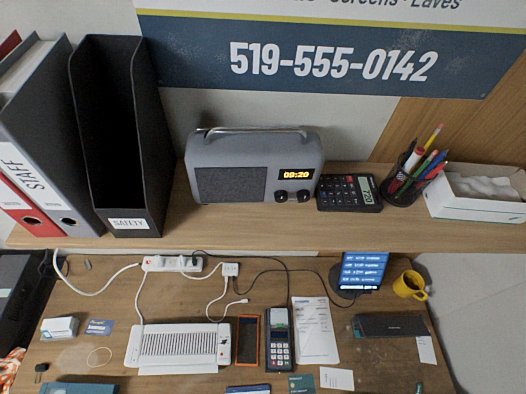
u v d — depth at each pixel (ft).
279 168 1.642
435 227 1.964
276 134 1.705
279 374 2.994
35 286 3.323
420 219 1.998
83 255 3.668
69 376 2.888
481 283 2.852
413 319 3.226
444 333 3.357
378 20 1.442
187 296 3.426
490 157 2.304
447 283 3.325
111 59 1.542
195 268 3.542
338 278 3.199
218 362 2.850
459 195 1.996
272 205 2.004
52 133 1.329
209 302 3.398
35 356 2.976
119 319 3.233
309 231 1.892
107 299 3.357
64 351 3.017
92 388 2.703
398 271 3.763
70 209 1.512
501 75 1.698
